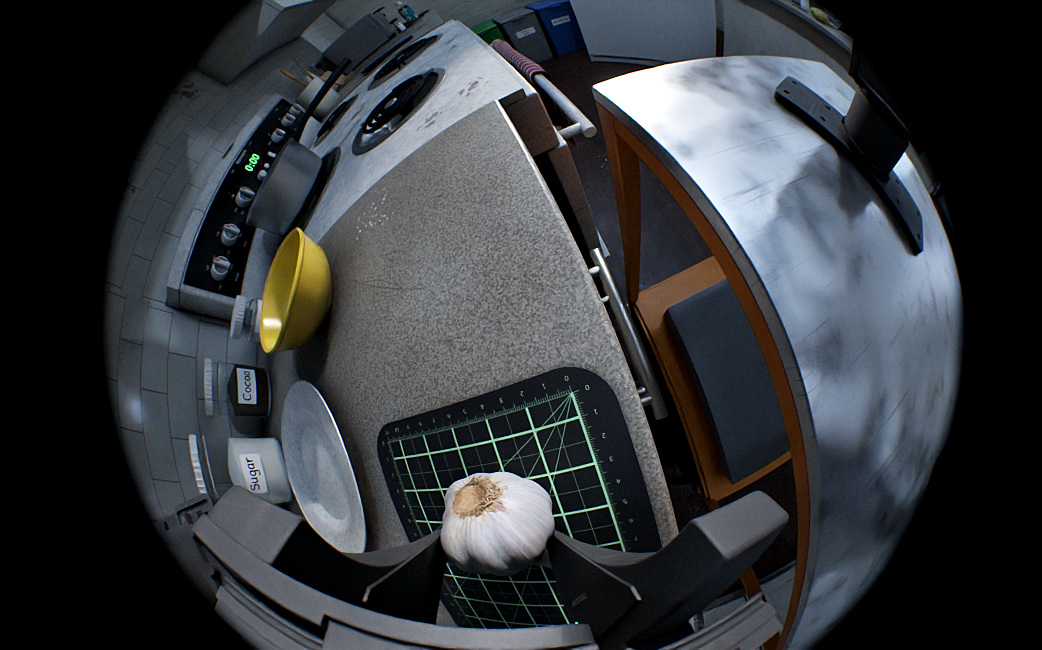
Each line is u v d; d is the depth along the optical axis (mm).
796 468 100
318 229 296
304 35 405
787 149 102
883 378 57
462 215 181
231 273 274
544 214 157
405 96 273
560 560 84
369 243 220
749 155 114
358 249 226
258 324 242
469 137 199
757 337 132
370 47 649
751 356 561
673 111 137
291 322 167
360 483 179
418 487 153
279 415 265
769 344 119
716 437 590
